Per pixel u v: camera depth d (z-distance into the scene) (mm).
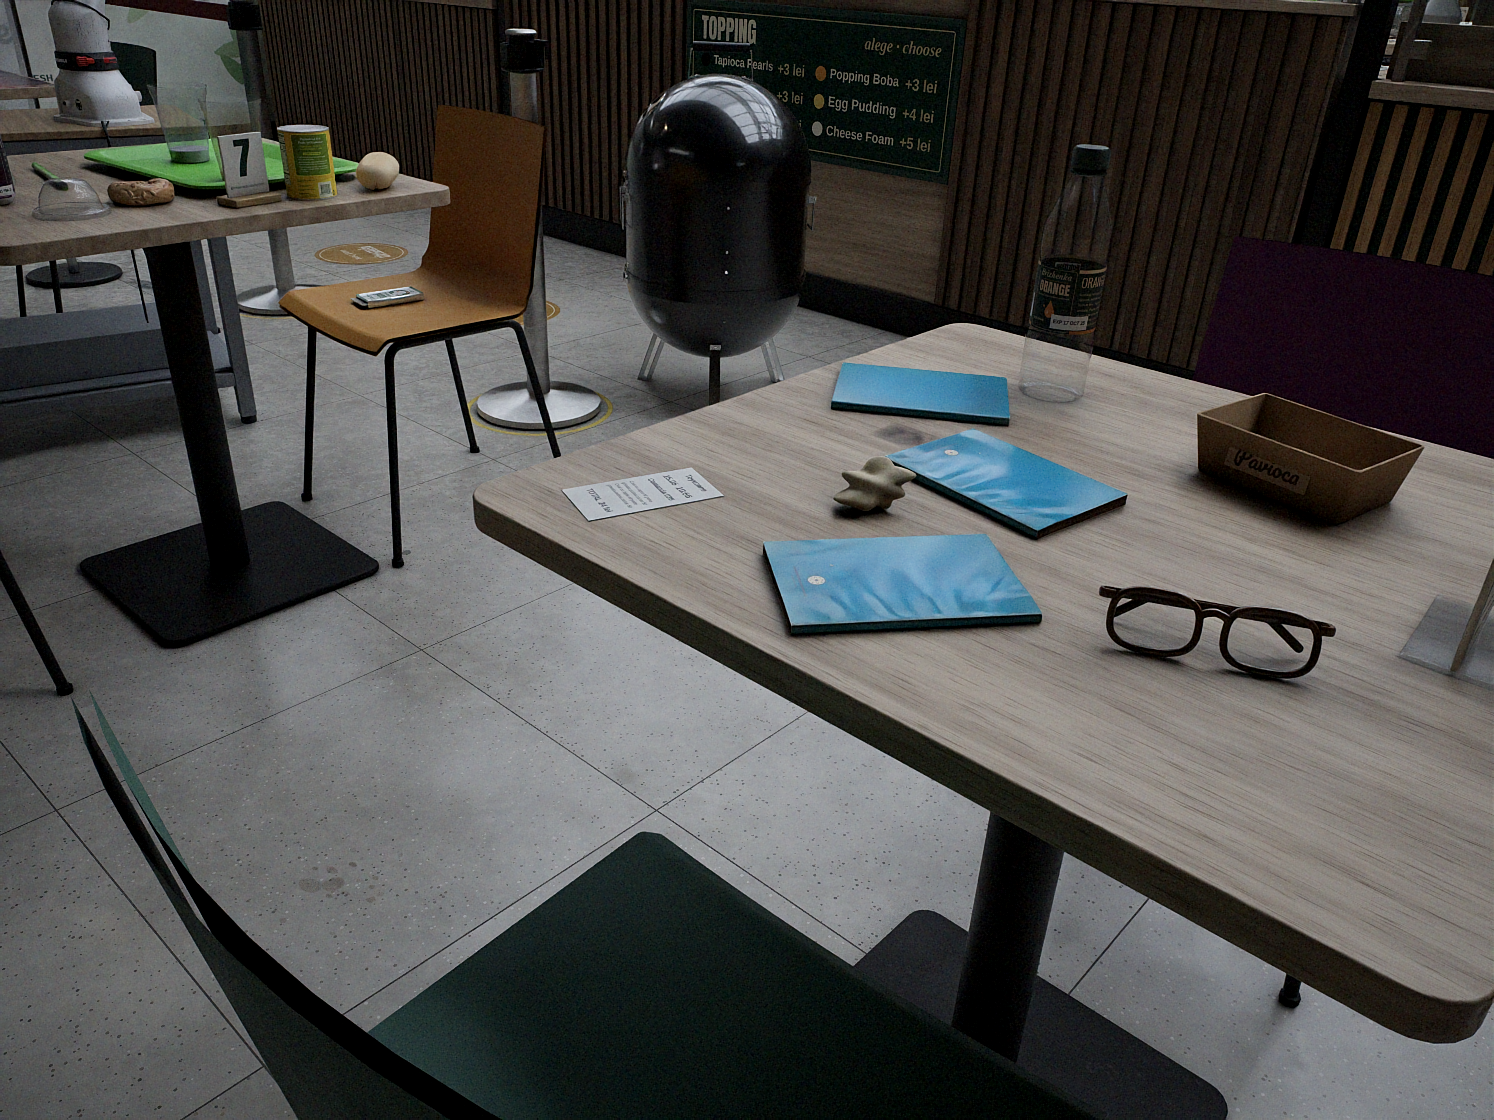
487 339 3575
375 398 3082
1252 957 1451
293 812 1621
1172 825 556
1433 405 1421
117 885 1485
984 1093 746
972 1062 769
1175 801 572
